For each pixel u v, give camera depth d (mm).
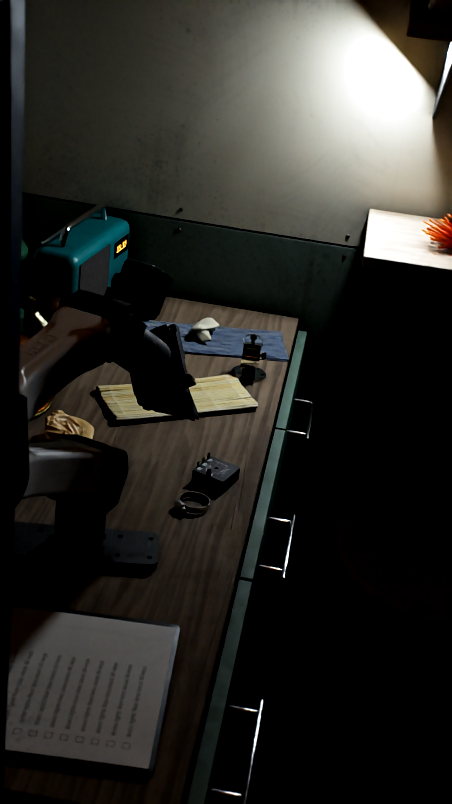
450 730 2057
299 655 2507
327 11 1865
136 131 2007
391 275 2057
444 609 1923
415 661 1964
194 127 1987
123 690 1154
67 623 1238
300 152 1978
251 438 1672
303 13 1872
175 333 1379
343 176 1986
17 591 1285
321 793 2189
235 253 2085
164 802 1039
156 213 2073
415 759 2083
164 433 1655
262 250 2074
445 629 1904
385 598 1928
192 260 2105
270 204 2030
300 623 2465
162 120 1991
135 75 1962
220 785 2176
